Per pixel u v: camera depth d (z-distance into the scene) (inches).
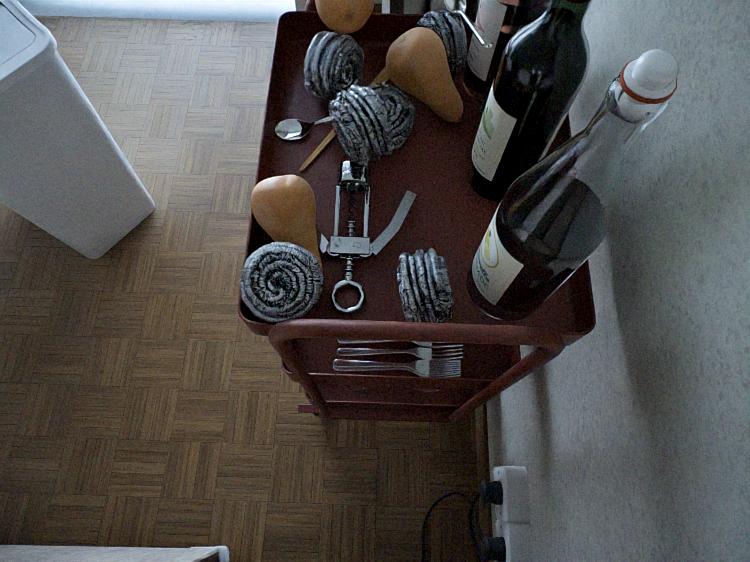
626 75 10.27
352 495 43.72
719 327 14.50
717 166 14.82
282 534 42.59
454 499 43.64
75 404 46.47
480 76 23.47
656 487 17.41
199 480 44.12
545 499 28.37
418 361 30.89
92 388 47.01
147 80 60.45
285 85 25.33
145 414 46.16
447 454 44.99
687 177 16.25
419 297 18.23
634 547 18.72
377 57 26.03
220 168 55.93
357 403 38.71
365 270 21.65
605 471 21.23
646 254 18.57
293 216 19.46
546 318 20.89
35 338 48.74
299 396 46.81
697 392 15.38
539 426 29.80
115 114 58.58
